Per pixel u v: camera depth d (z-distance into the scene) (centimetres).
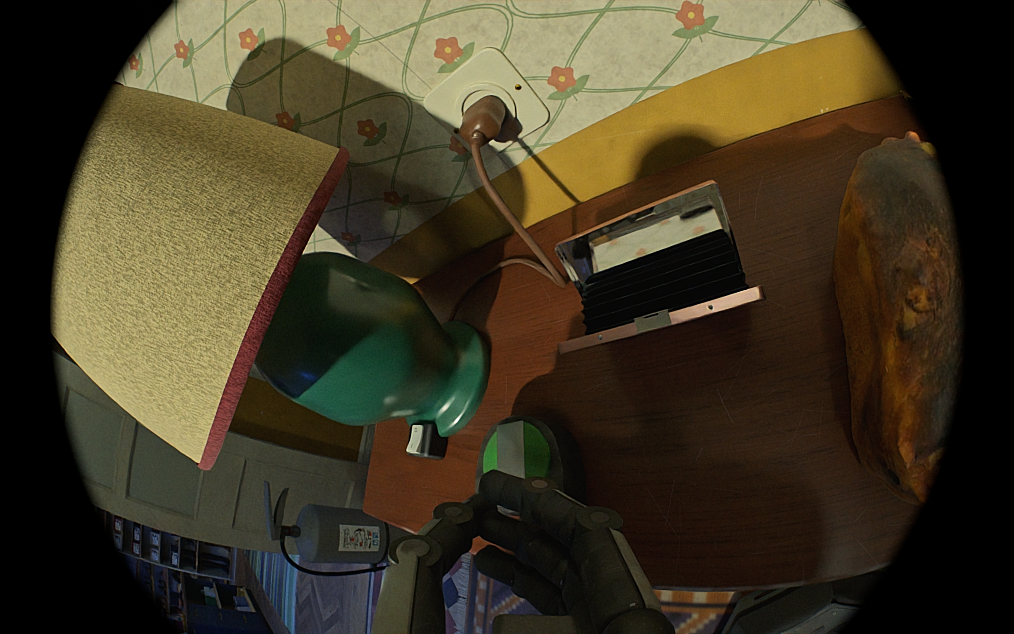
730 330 18.0
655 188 26.2
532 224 36.9
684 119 22.9
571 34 18.3
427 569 9.5
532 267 32.1
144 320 8.7
